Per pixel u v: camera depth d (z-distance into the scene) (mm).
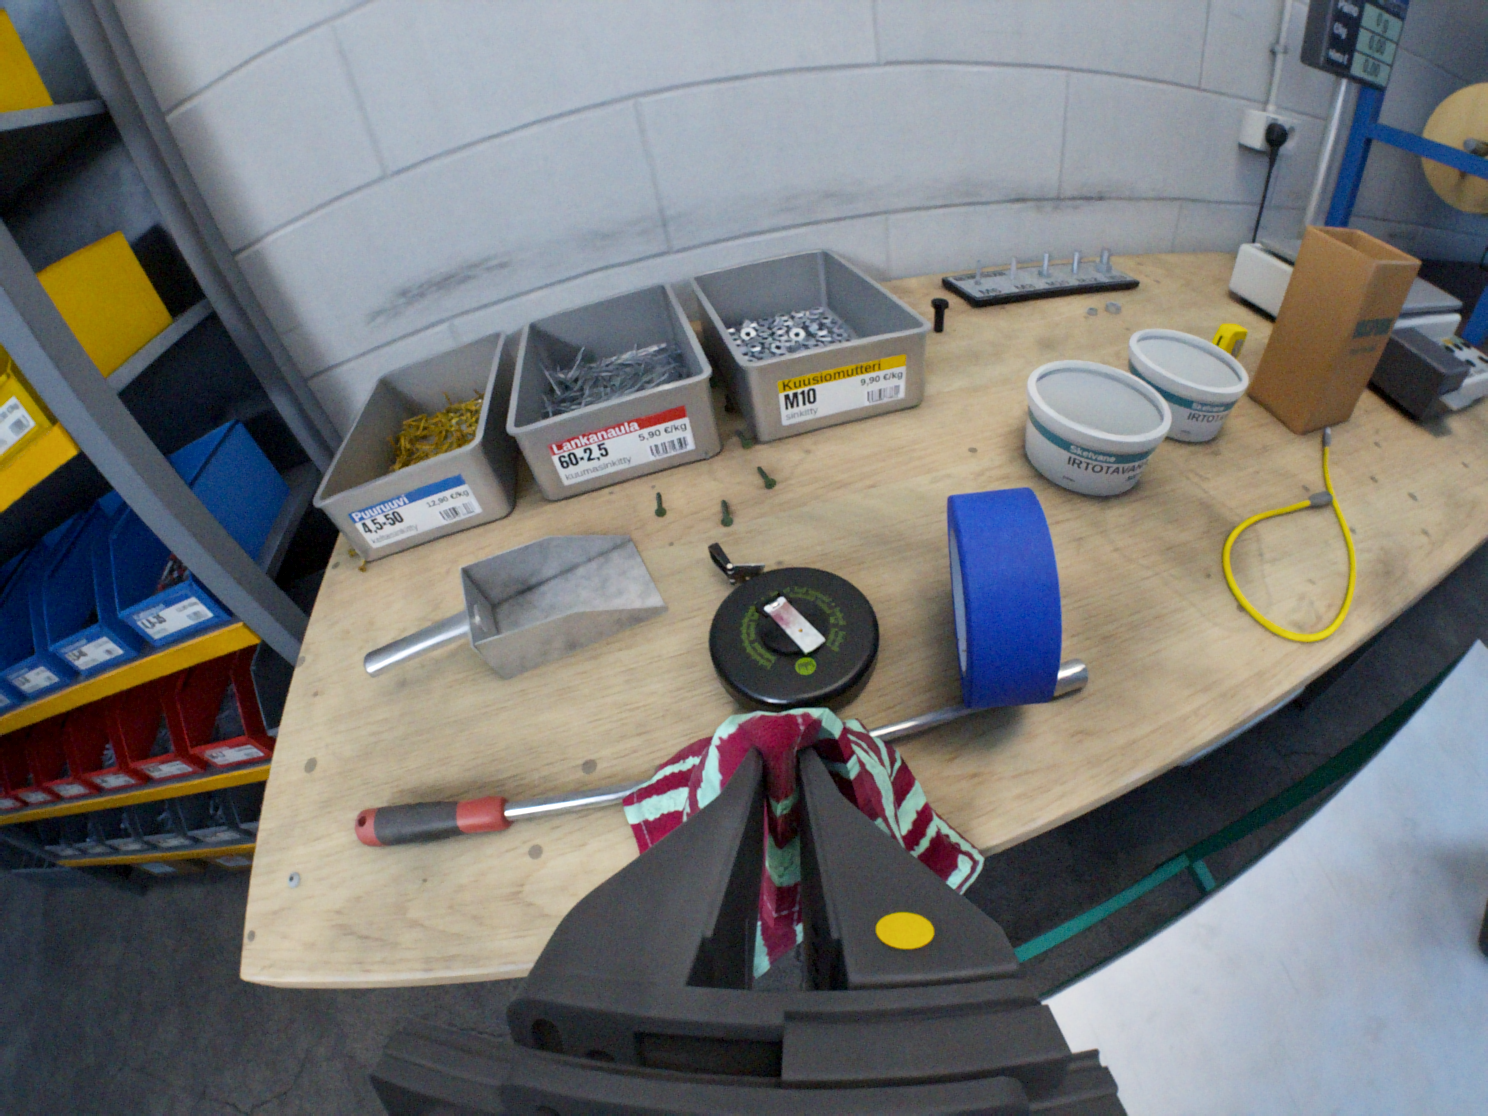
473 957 256
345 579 489
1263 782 925
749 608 357
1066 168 636
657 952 59
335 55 381
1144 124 583
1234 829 665
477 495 474
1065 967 820
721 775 149
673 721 340
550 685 372
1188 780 987
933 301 583
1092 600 342
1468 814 207
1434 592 1047
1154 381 414
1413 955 173
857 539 414
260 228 484
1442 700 269
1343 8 266
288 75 377
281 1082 789
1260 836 855
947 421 493
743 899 90
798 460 486
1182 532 364
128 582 469
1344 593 293
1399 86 465
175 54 304
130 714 675
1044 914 898
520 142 516
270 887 289
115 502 569
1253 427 428
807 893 97
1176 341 452
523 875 286
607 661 378
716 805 100
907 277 740
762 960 236
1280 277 515
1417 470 348
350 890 286
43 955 931
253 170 434
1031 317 615
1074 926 771
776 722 123
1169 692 288
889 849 80
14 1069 647
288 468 706
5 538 575
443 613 434
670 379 614
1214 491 384
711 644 345
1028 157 621
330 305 583
